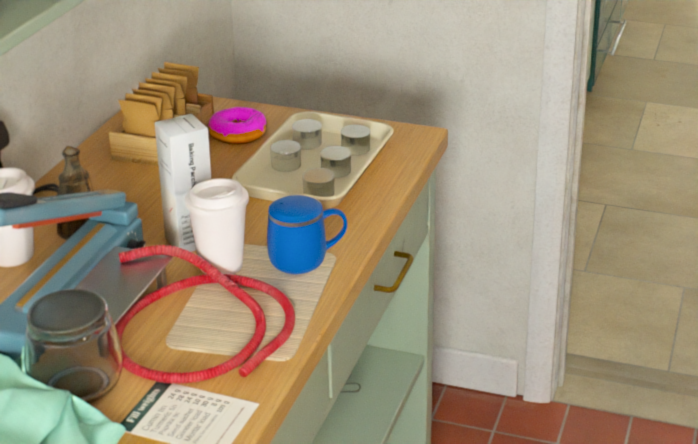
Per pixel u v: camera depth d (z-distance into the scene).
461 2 2.704
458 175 2.889
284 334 1.740
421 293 2.478
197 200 1.832
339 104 2.895
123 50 2.402
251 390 1.660
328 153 2.176
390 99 2.853
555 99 2.721
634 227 3.831
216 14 2.790
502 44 2.719
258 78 2.925
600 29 4.448
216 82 2.839
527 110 2.770
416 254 2.342
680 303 3.473
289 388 1.670
